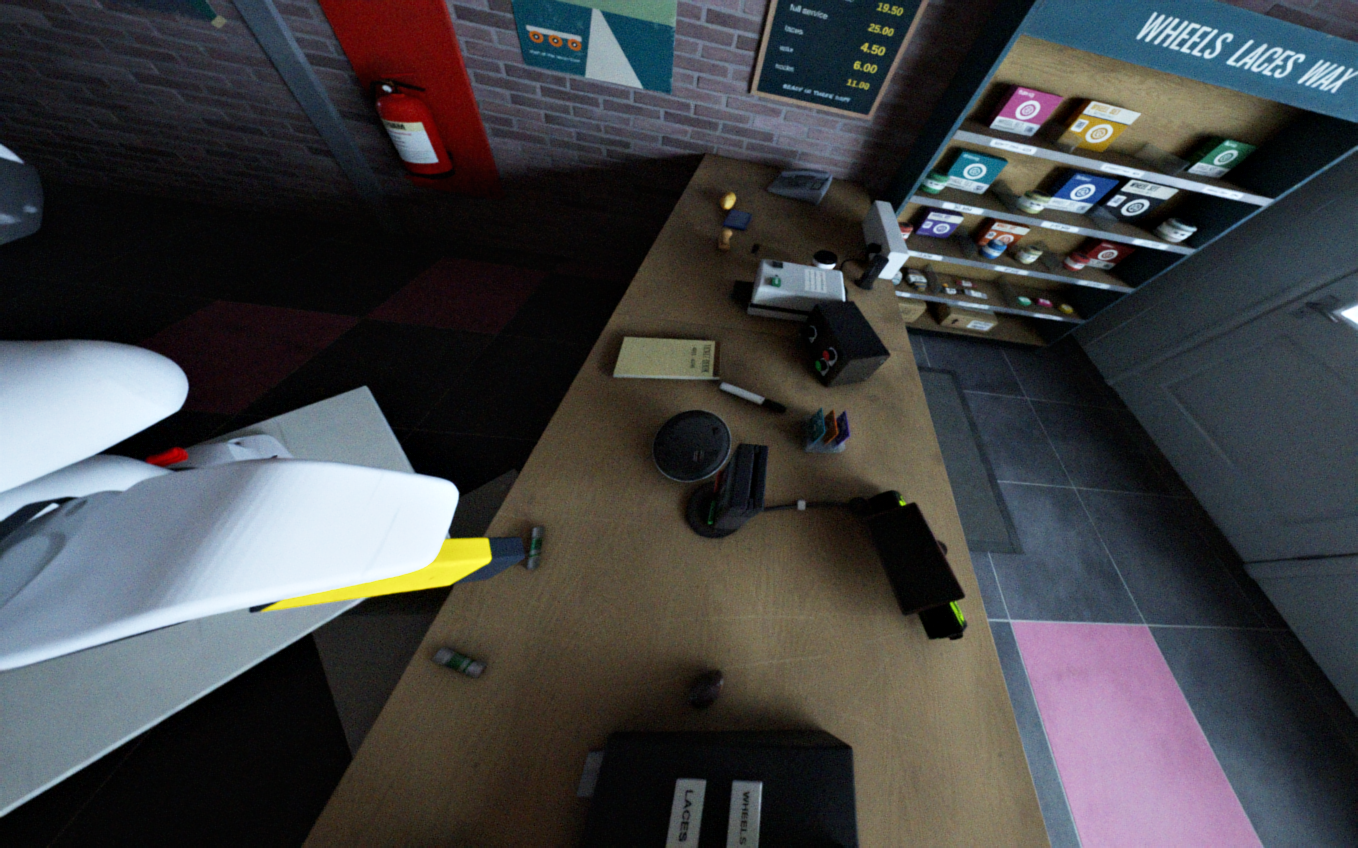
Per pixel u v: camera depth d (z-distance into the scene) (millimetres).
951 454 1738
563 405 694
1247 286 1845
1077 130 1493
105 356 294
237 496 130
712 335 893
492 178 1815
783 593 548
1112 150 1630
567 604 494
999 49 1166
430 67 1447
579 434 661
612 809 364
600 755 407
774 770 382
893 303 1129
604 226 2046
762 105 1541
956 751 464
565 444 643
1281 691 1298
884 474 716
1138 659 1286
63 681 368
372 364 1527
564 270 2148
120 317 1470
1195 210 1770
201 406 1300
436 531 163
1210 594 1497
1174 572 1535
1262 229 1847
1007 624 1287
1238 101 1466
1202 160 1569
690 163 1749
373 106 1462
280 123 1648
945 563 512
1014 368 2279
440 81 1485
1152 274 1875
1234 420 1769
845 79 1440
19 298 1449
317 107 1569
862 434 772
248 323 1553
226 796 786
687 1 1287
